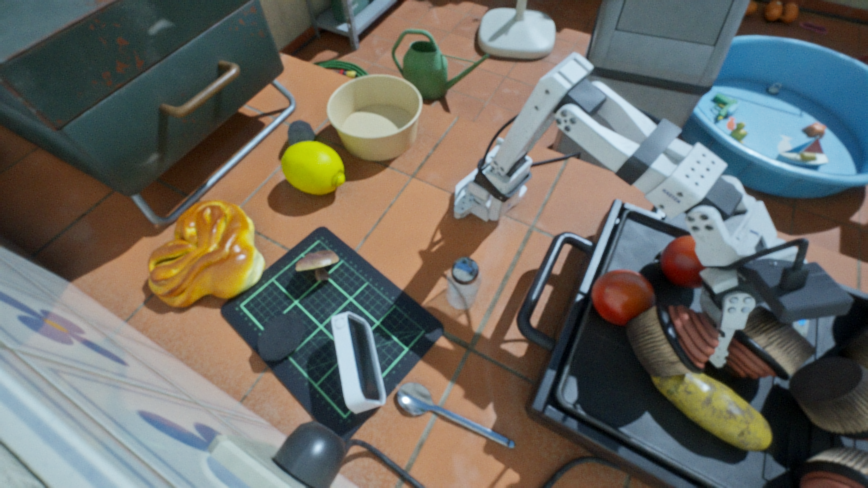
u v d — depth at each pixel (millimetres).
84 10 377
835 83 1854
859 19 2289
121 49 412
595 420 348
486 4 2503
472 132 647
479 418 418
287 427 418
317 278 490
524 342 461
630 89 1157
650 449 335
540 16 2265
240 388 440
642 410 360
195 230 501
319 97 702
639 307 358
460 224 551
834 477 289
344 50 2274
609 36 1092
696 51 1048
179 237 502
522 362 448
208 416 269
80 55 383
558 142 1432
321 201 578
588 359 386
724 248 300
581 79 330
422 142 637
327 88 715
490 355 453
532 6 2478
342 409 423
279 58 599
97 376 199
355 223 556
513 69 2146
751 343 338
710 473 333
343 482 355
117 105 430
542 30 2192
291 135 601
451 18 2427
